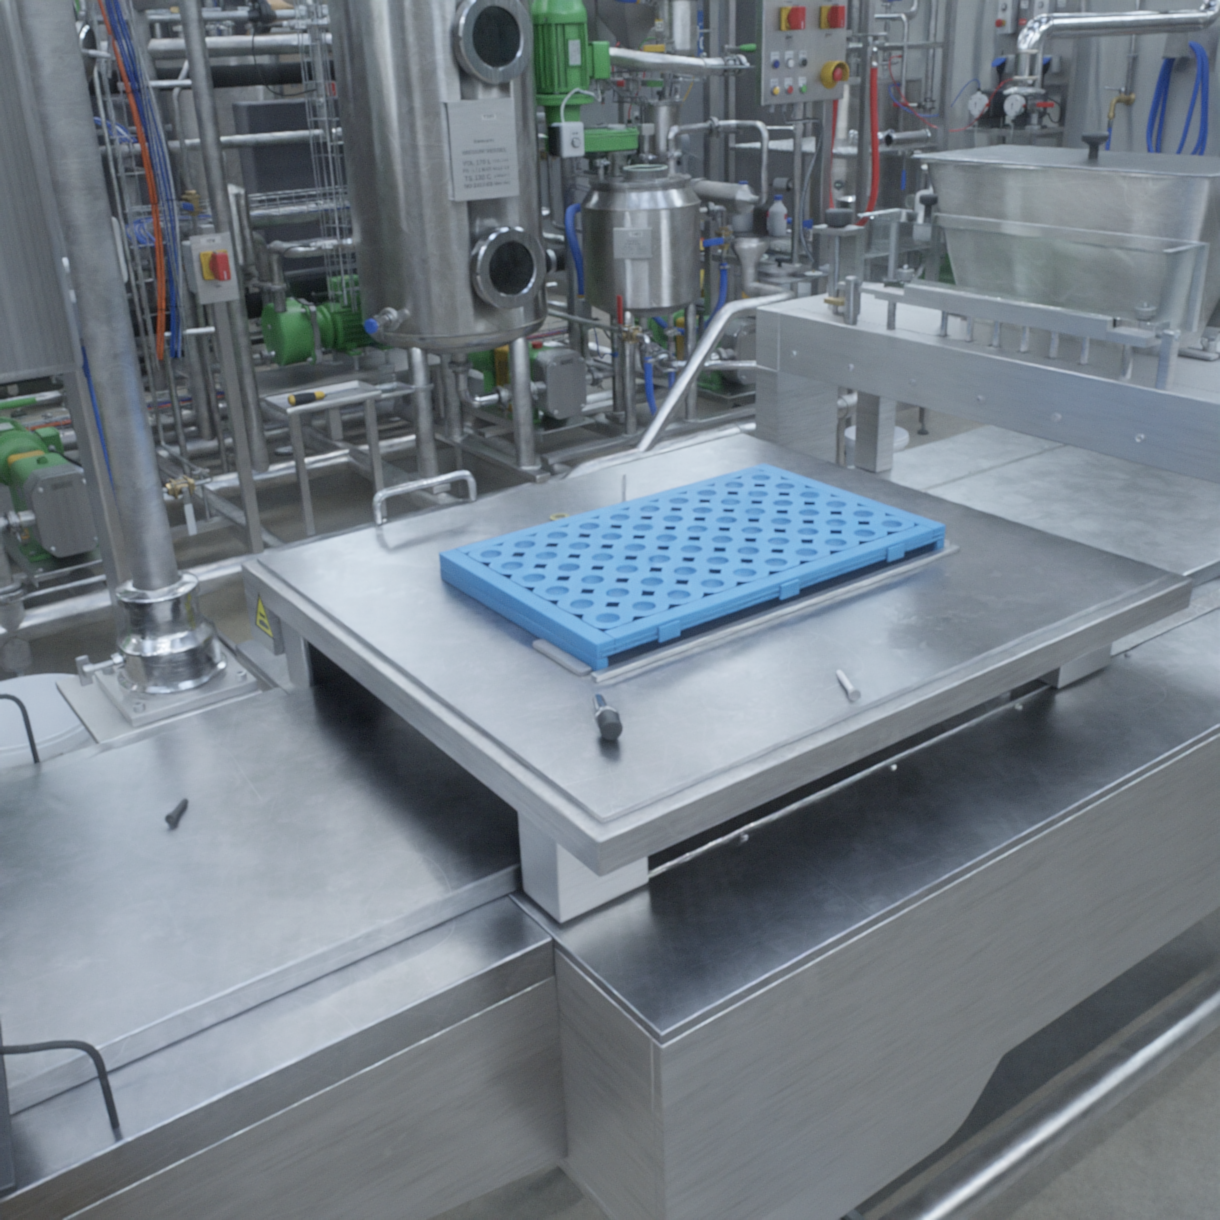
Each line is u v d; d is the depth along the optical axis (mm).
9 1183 736
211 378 4401
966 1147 1869
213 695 1416
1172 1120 1901
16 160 1246
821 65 4023
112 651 3508
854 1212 1774
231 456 5131
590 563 1316
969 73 6642
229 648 3528
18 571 4073
